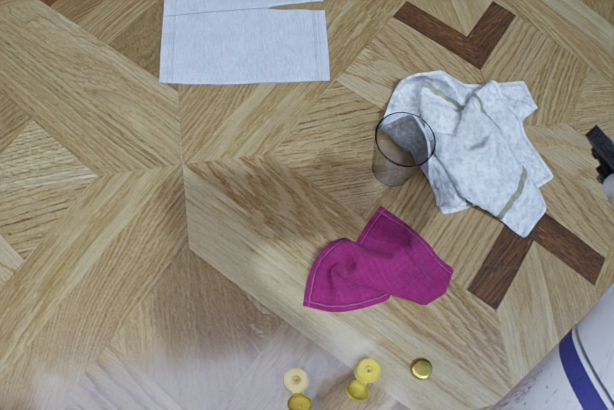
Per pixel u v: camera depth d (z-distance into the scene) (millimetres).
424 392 608
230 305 639
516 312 651
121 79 756
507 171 683
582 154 749
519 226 688
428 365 615
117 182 693
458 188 680
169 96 748
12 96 739
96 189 687
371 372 599
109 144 714
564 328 644
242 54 777
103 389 589
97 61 768
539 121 767
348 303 641
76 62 766
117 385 592
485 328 641
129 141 717
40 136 714
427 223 692
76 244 656
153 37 789
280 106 749
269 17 808
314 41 793
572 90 797
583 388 131
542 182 721
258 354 618
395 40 808
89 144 712
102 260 651
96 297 632
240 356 616
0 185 682
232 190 696
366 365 603
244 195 695
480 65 800
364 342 629
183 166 706
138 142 717
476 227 694
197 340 620
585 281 671
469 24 833
